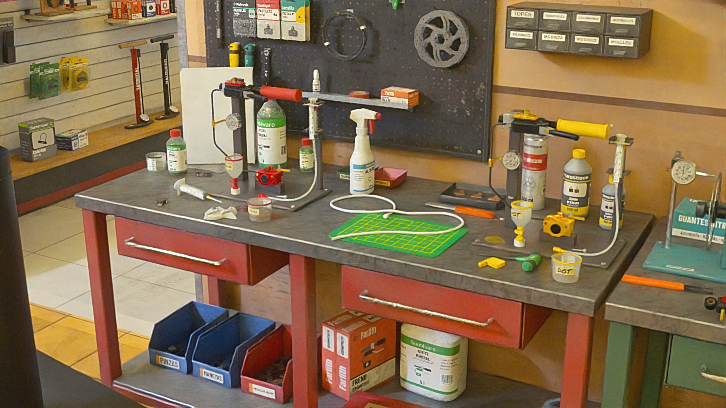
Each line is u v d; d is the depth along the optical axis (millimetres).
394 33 2569
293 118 2825
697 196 2307
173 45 6373
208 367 2675
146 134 5793
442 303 2039
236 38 2842
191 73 2694
